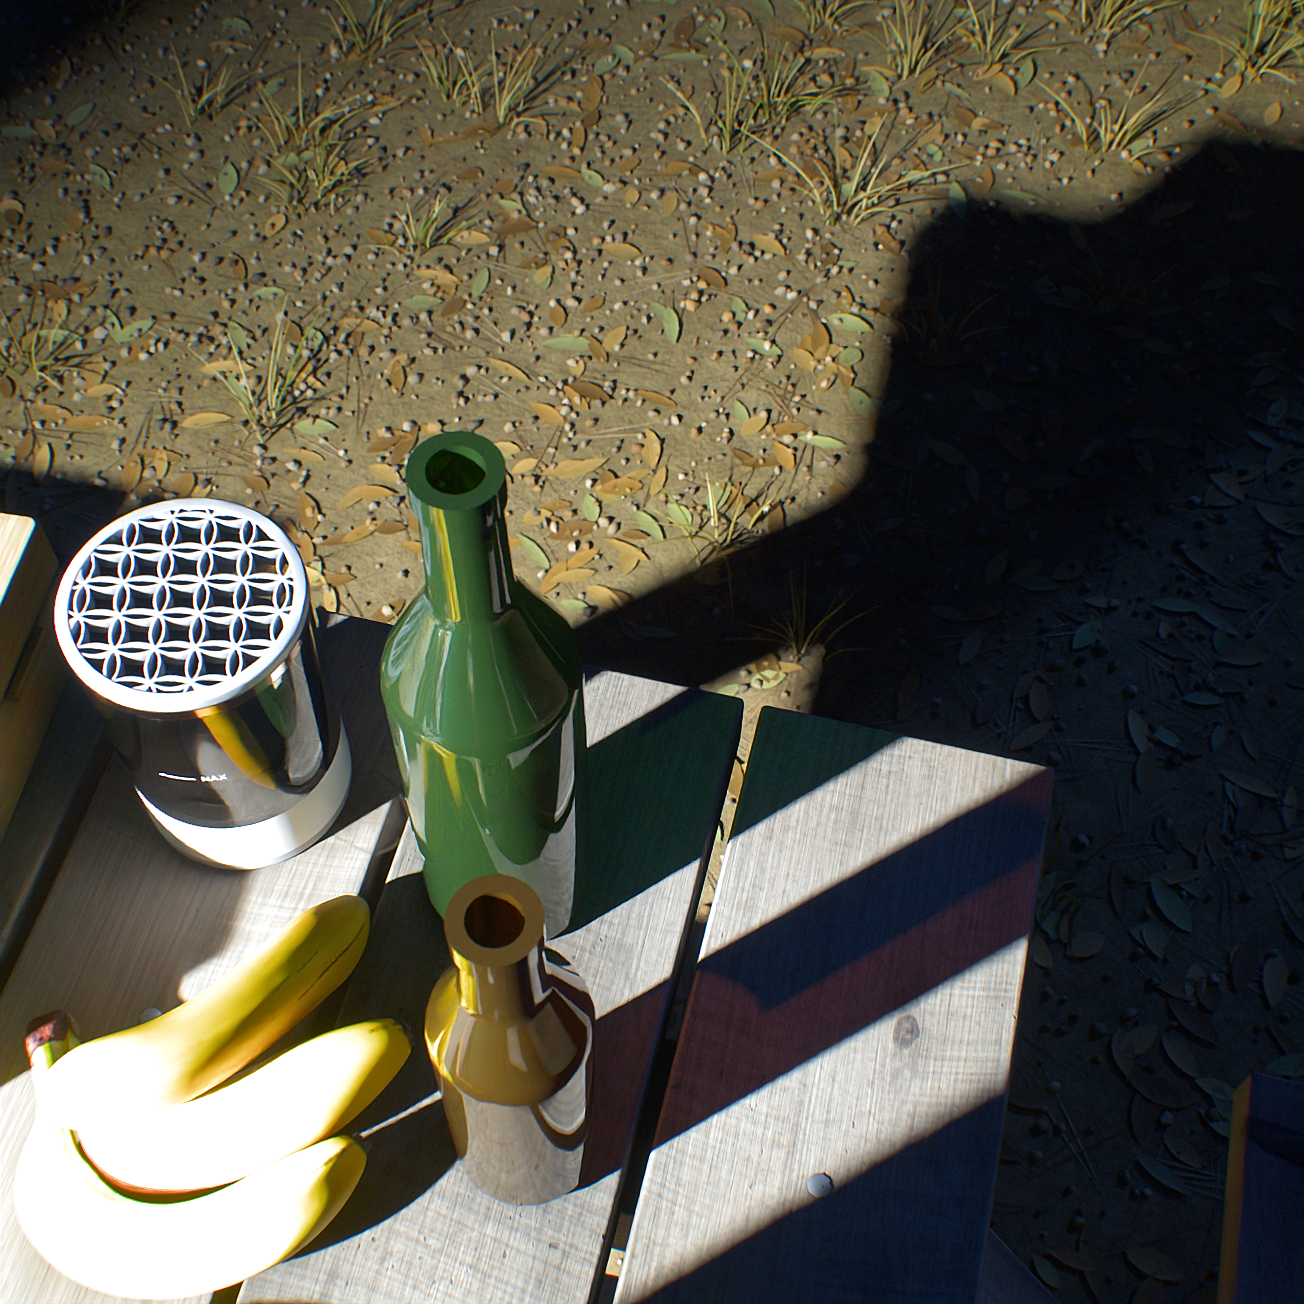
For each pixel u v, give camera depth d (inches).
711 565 70.74
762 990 30.72
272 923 31.34
